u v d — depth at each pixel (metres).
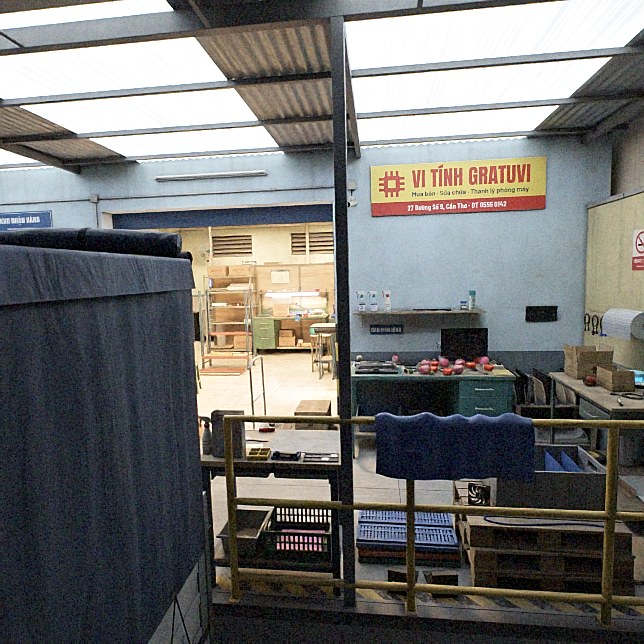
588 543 2.322
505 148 4.308
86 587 1.279
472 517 2.400
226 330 10.352
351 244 4.588
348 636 2.267
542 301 4.414
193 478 2.033
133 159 4.504
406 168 4.422
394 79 2.911
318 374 7.653
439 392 4.635
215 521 3.122
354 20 2.030
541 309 4.421
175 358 1.843
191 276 2.004
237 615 2.332
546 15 2.212
